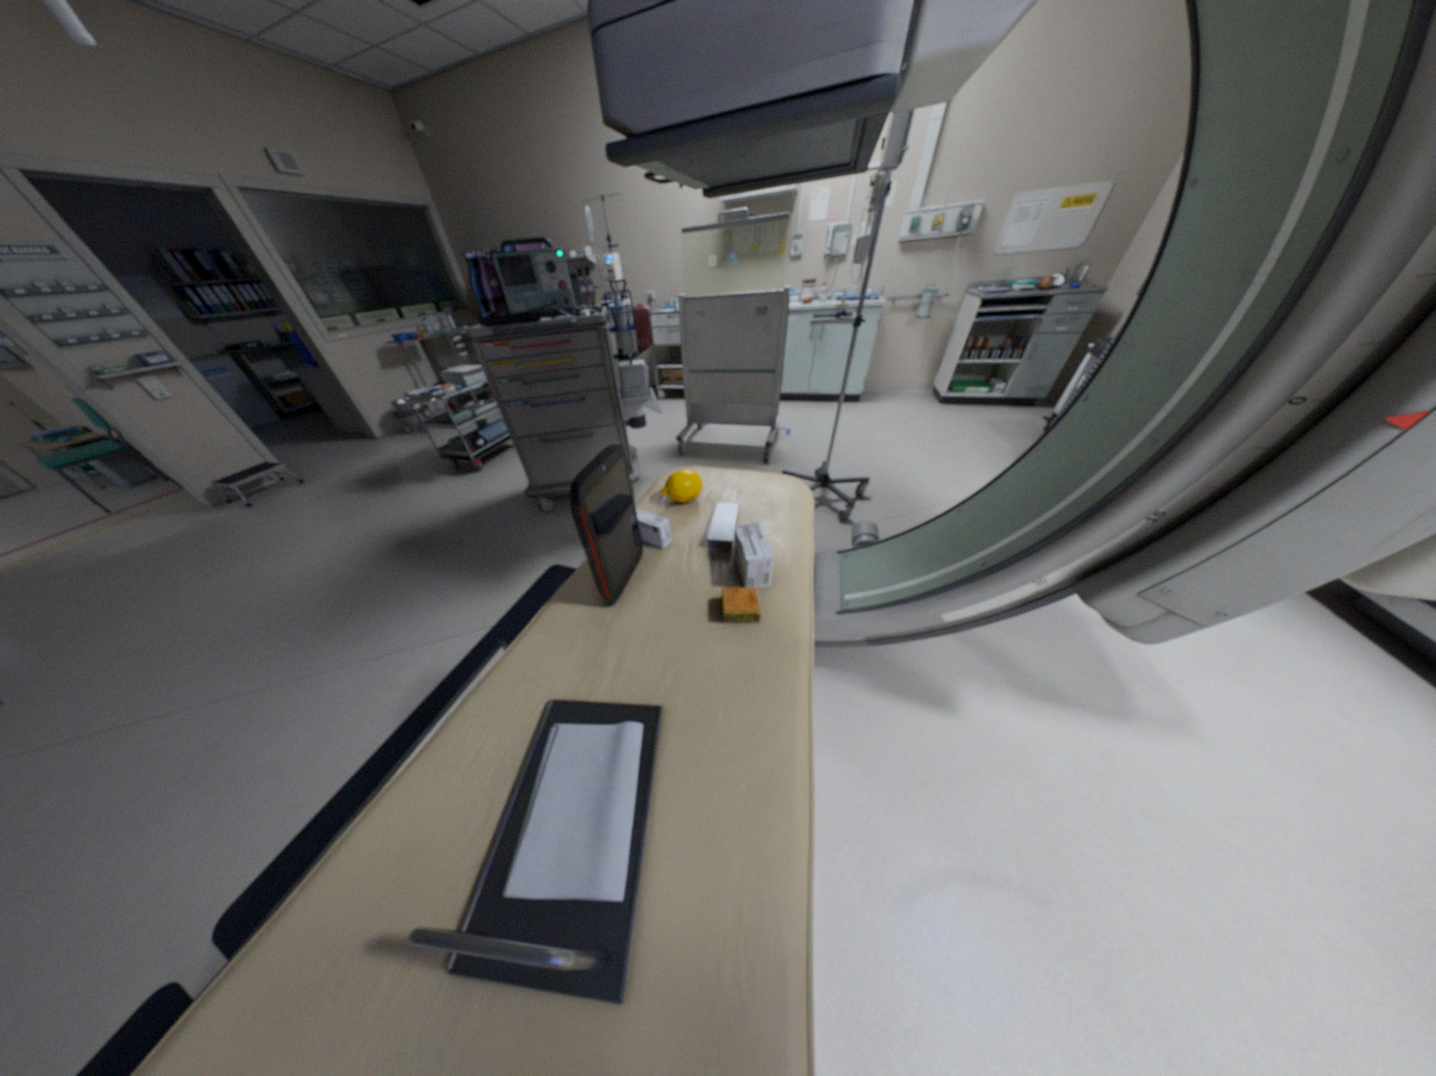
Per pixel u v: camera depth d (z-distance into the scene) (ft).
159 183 8.292
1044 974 2.505
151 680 5.221
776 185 2.890
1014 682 4.133
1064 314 8.935
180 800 3.890
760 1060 0.794
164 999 2.749
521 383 6.249
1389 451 1.565
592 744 1.321
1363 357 1.587
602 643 1.726
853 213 10.109
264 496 9.996
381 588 6.422
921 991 2.493
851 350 5.736
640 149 1.718
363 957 0.970
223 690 4.976
